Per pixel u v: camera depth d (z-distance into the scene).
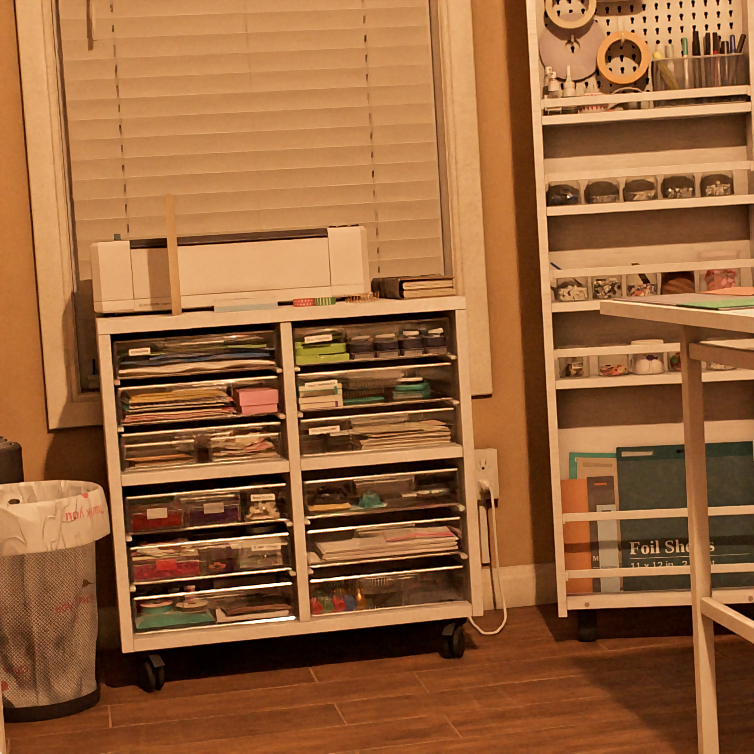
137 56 3.680
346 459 3.354
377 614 3.389
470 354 3.806
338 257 3.469
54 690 3.177
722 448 3.496
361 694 3.223
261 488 3.473
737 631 2.327
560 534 3.441
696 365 2.435
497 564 3.752
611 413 3.521
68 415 3.649
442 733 2.944
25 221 3.615
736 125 3.441
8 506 3.102
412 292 3.407
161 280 3.406
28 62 3.575
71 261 3.721
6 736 3.088
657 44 3.383
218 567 3.380
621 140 3.466
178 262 3.409
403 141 3.803
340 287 3.474
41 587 3.159
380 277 3.593
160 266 3.403
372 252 3.806
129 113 3.685
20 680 3.160
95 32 3.611
